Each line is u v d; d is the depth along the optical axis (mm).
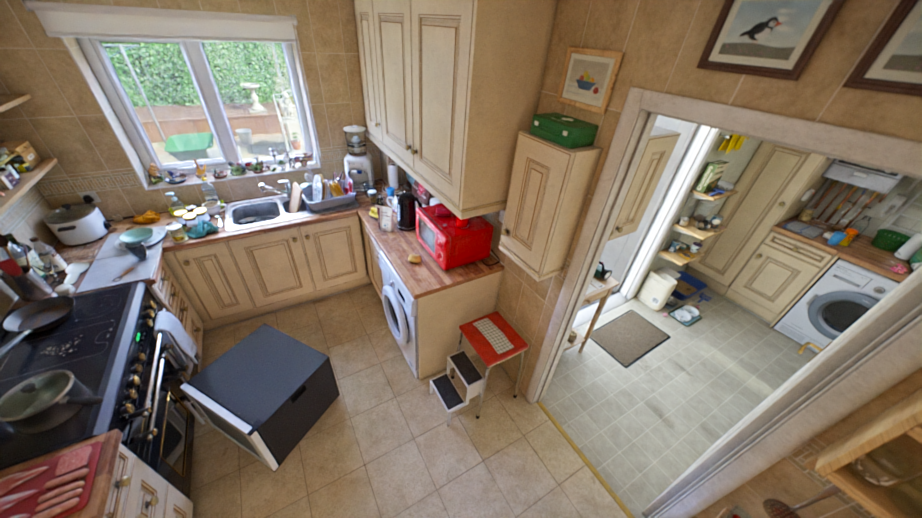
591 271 1649
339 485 1902
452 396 2184
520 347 2038
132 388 1492
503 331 2137
